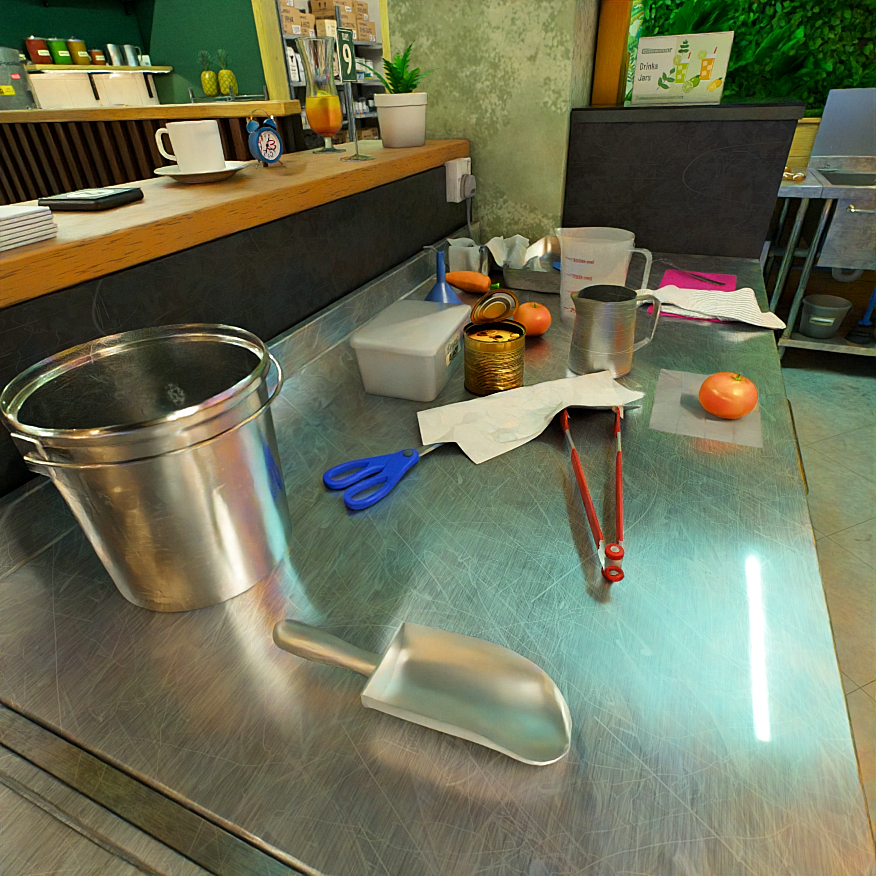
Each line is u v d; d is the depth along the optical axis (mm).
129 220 610
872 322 2806
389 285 1061
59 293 522
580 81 1302
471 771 343
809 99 2863
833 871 294
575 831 314
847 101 2584
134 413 511
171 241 630
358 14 6123
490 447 646
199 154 835
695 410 702
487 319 754
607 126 1256
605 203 1340
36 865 318
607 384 756
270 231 768
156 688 399
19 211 519
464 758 350
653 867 298
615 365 773
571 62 1198
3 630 448
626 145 1260
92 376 474
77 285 543
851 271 2892
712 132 1185
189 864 307
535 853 305
